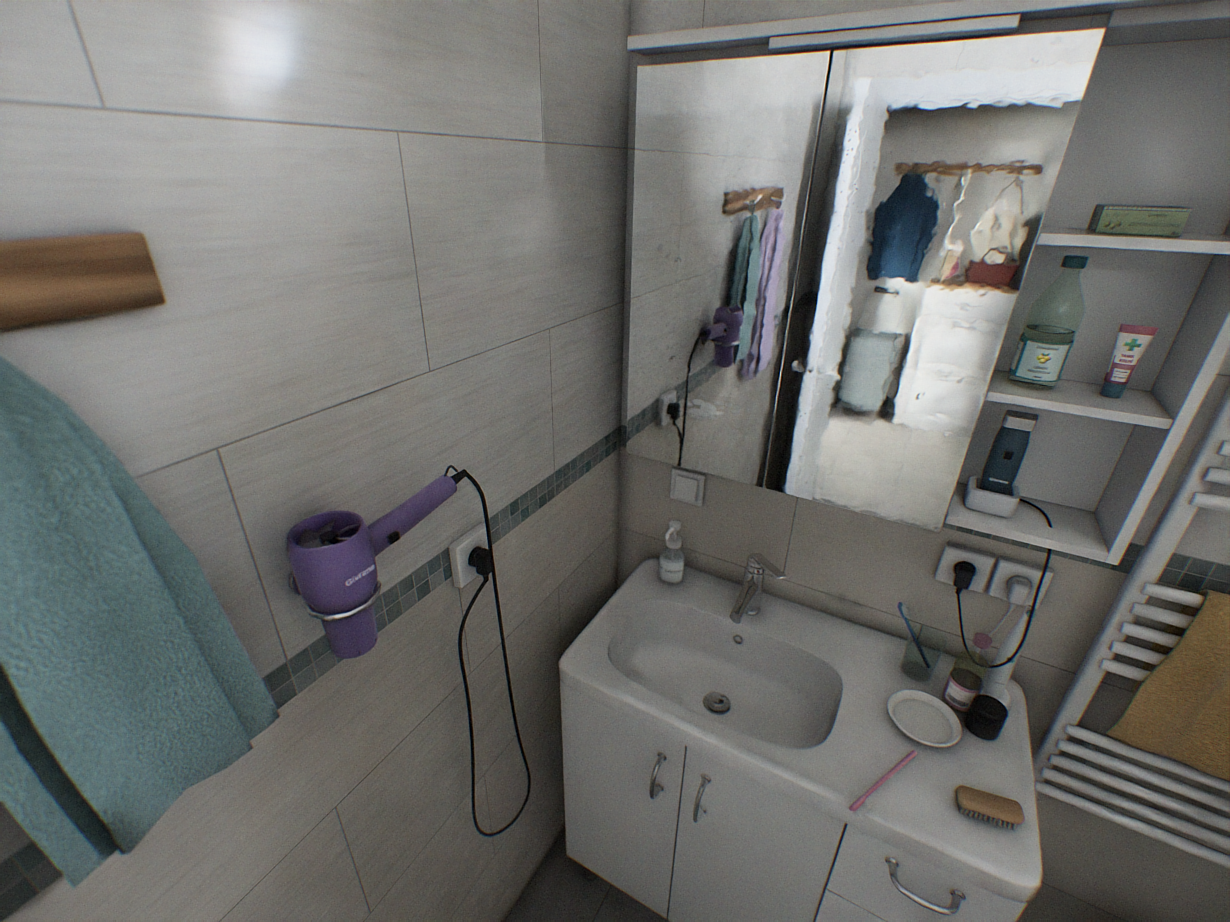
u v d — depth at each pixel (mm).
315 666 771
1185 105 754
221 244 553
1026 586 1053
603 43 999
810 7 916
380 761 932
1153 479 811
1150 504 947
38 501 436
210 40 508
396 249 728
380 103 662
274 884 798
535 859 1595
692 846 1215
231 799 707
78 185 455
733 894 1209
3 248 416
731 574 1430
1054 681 1137
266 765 740
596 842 1409
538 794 1509
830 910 1076
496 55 796
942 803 934
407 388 797
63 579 462
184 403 558
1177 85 751
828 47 821
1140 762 1115
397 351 767
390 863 1019
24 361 452
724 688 1308
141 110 478
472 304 869
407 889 1085
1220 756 950
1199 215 787
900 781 967
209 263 548
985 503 966
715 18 986
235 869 736
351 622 681
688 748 1098
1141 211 748
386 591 854
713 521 1395
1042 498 1015
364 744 890
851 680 1159
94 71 447
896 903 984
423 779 1047
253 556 657
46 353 462
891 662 1202
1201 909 1168
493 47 788
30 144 427
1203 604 885
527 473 1108
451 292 827
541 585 1260
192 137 513
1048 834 1274
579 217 1059
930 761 1000
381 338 740
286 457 664
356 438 743
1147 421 793
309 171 610
